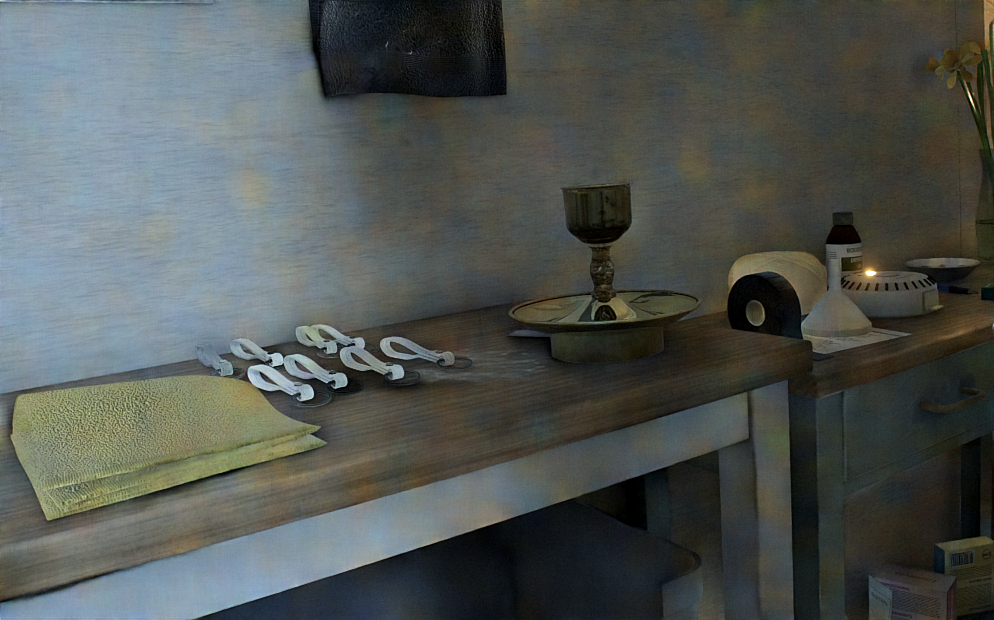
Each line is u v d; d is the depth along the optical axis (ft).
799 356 2.369
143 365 2.764
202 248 2.837
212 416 1.876
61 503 1.490
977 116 4.572
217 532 1.556
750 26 4.100
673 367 2.222
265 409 1.945
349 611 3.017
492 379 2.251
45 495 1.583
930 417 3.222
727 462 2.469
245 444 1.728
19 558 1.383
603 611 2.836
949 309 3.638
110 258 2.687
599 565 2.829
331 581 2.978
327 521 1.739
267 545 1.676
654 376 2.148
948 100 5.022
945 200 5.074
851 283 3.685
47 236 2.585
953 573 4.655
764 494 2.409
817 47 4.367
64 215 2.606
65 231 2.611
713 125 4.016
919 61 4.842
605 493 3.833
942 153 5.024
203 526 1.542
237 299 2.912
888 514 5.002
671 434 2.223
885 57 4.672
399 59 2.834
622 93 3.718
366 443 1.792
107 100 2.646
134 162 2.703
